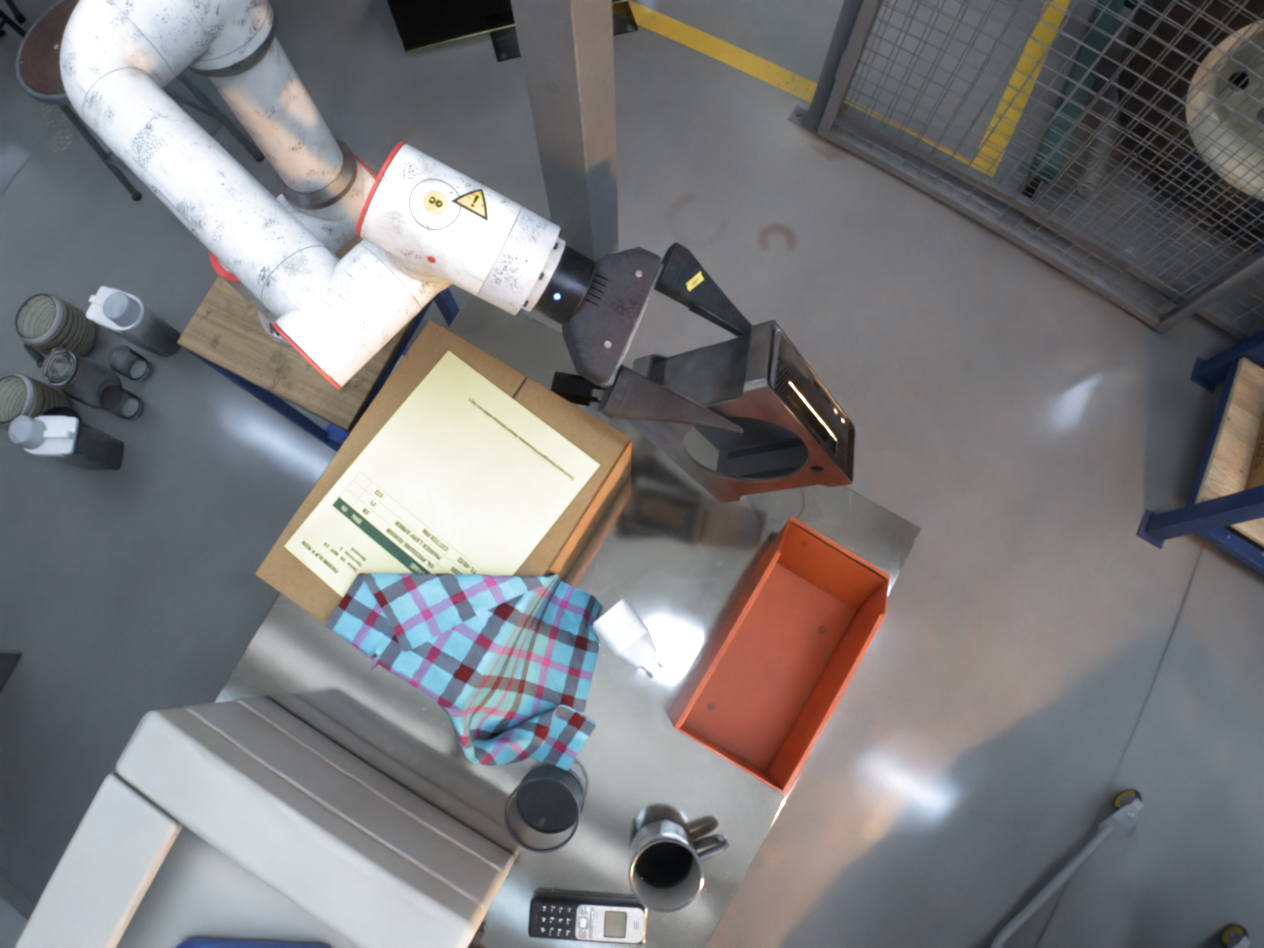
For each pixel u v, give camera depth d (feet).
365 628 2.615
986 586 6.271
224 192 2.103
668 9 7.551
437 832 2.757
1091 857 5.773
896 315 6.798
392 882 2.178
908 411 6.603
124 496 6.472
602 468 2.742
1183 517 5.837
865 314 6.800
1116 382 6.659
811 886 5.770
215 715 2.571
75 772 5.952
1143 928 5.629
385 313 2.131
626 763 3.050
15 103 7.439
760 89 7.326
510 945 2.894
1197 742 5.957
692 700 2.703
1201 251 6.960
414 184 1.789
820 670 3.112
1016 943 5.637
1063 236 6.392
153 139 2.112
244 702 2.872
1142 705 6.036
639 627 3.070
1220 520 5.442
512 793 2.724
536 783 3.024
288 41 7.516
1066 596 6.246
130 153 2.140
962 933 5.666
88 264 6.976
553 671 3.125
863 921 5.704
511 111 7.280
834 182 7.095
